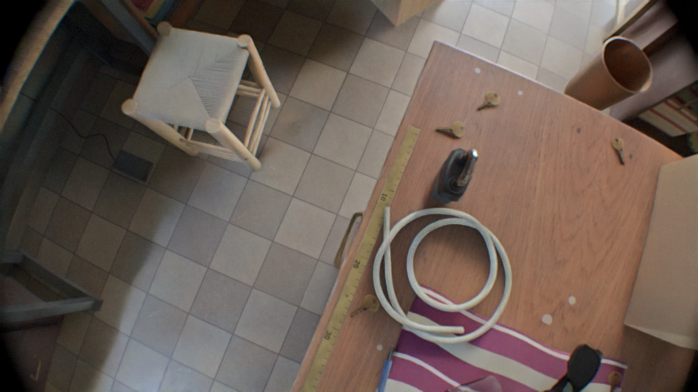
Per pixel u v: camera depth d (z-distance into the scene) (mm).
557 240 445
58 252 1290
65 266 1283
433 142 461
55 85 1144
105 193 1328
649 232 444
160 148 1357
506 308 432
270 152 1362
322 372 417
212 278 1290
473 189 453
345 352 422
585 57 1451
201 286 1285
